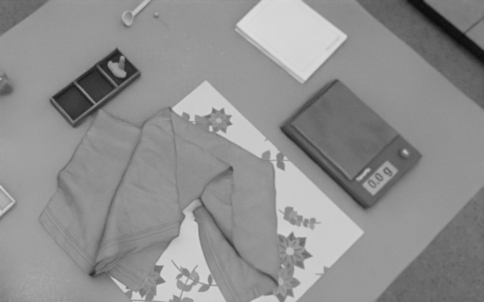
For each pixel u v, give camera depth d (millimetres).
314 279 650
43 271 645
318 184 687
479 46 1711
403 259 661
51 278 643
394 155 682
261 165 682
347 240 665
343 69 737
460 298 1515
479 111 724
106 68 724
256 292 641
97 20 750
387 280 653
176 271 648
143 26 749
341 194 684
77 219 656
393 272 656
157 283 643
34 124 701
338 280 652
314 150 681
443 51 1751
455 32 1744
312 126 684
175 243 658
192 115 709
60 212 664
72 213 661
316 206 677
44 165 685
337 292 647
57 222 660
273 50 733
